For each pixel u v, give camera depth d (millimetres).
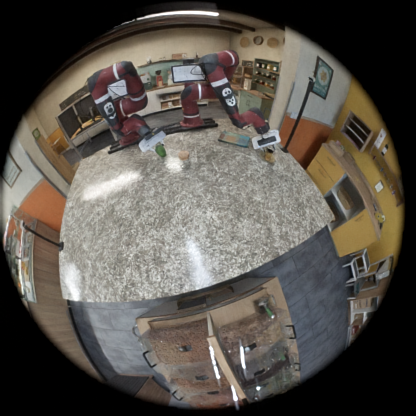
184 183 729
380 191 556
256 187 715
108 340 770
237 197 682
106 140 2742
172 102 3298
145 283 481
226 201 671
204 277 500
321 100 704
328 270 1178
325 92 577
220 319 483
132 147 934
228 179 741
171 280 493
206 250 555
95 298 412
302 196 689
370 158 618
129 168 808
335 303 884
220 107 3451
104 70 223
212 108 3382
